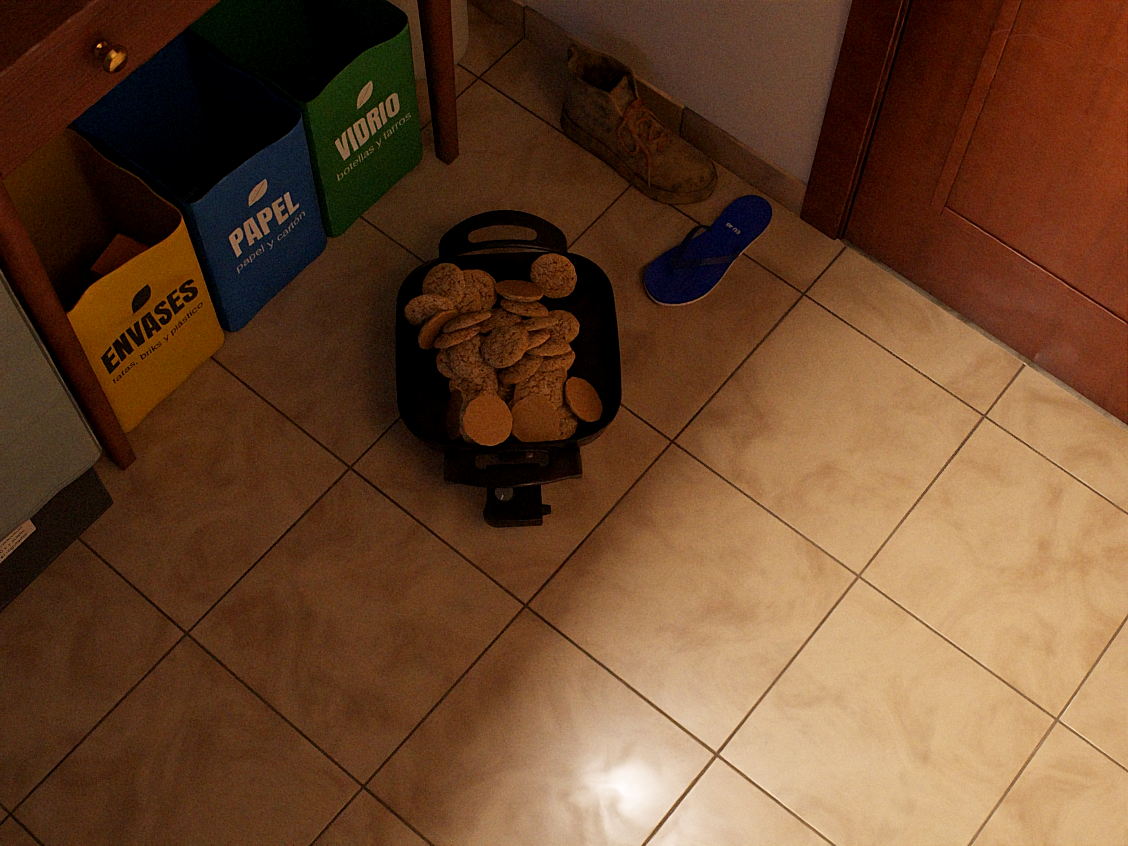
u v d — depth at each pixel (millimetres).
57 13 1576
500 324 2253
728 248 2443
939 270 2357
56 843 2011
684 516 2245
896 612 2182
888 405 2335
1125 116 1879
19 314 1699
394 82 2308
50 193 2194
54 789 2045
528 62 2628
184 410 2311
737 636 2162
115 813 2032
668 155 2459
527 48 2642
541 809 2046
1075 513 2257
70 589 2177
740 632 2165
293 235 2313
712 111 2451
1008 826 2044
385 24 2302
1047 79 1923
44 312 1873
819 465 2287
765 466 2284
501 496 2163
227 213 2156
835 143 2286
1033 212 2119
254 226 2237
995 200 2155
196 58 2258
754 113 2382
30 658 2128
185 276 2158
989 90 2007
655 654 2148
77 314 2011
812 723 2106
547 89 2602
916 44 2036
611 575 2201
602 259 2446
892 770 2078
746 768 2076
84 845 2011
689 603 2184
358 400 2324
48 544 2082
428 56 2303
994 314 2343
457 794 2054
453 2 2488
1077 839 2037
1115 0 1761
